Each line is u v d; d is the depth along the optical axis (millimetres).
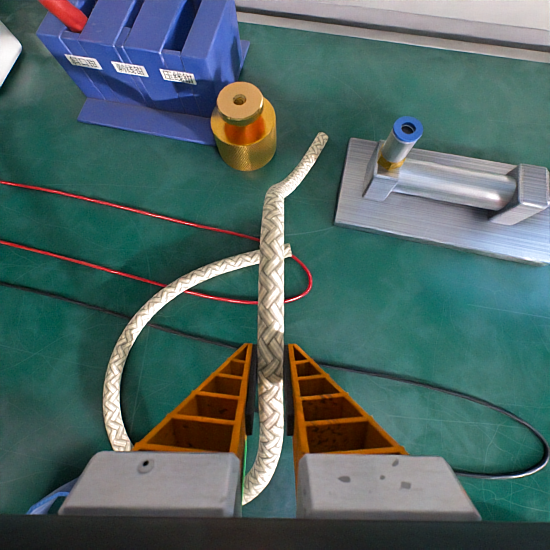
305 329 185
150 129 226
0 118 239
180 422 68
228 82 219
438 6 227
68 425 175
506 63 232
